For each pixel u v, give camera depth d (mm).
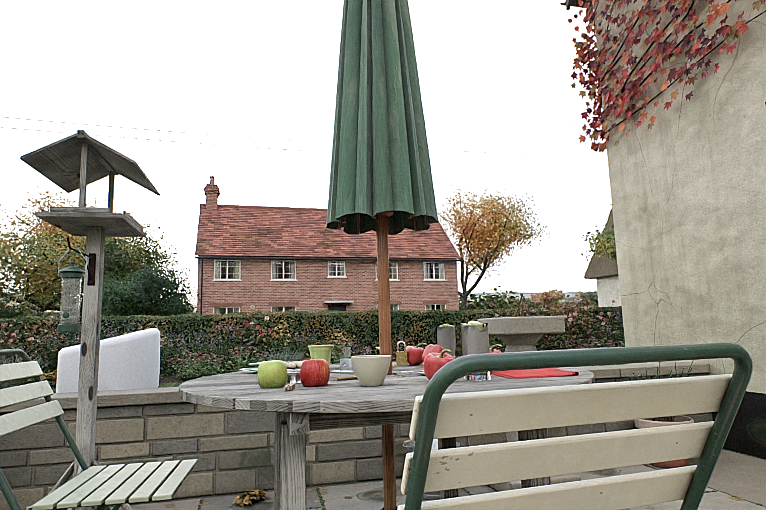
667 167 3897
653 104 4040
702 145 3587
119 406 2695
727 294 3388
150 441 2708
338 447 2906
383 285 1610
